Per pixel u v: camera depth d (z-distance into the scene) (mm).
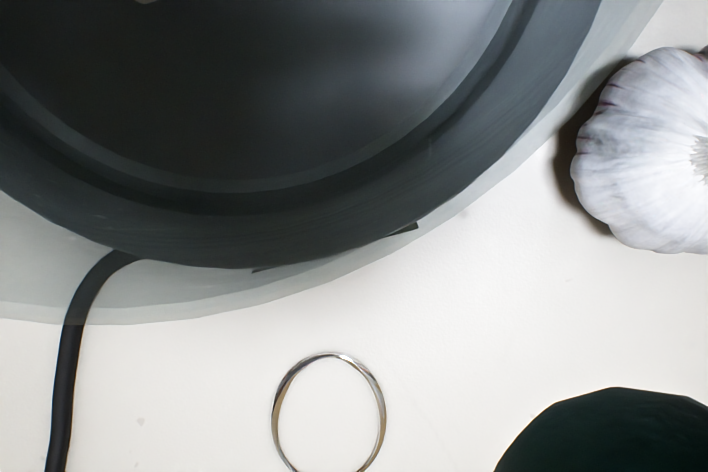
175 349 238
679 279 225
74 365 236
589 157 194
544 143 220
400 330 233
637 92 185
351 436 239
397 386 236
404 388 236
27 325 239
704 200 178
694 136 176
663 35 214
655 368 230
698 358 229
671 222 184
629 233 196
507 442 237
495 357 232
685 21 213
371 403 237
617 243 224
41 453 246
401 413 237
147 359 239
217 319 235
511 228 225
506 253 227
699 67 182
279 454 240
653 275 225
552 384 233
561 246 225
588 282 227
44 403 243
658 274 225
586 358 231
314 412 239
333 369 236
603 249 225
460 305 230
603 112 193
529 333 230
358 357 235
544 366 232
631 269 225
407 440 239
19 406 244
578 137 198
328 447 240
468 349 232
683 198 179
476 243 227
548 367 232
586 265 226
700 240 188
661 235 189
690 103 175
